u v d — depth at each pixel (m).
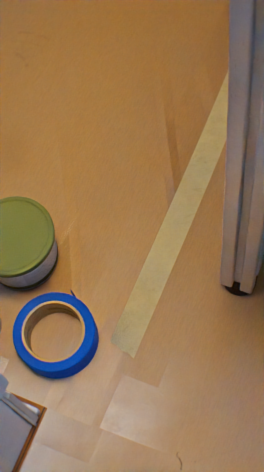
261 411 0.849
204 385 0.871
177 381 0.877
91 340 0.873
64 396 0.883
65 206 0.998
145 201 0.988
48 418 0.873
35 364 0.867
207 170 0.998
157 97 1.063
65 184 1.014
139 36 1.120
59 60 1.116
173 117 1.044
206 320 0.907
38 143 1.049
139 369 0.889
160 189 0.994
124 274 0.945
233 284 0.902
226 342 0.892
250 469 0.820
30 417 0.841
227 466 0.824
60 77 1.100
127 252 0.958
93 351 0.889
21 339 0.883
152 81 1.077
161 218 0.975
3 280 0.917
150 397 0.872
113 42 1.120
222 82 1.063
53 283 0.950
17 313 0.937
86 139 1.043
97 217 0.986
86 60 1.109
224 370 0.877
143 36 1.119
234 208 0.705
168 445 0.844
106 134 1.043
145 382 0.881
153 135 1.034
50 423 0.870
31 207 0.919
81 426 0.865
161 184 0.997
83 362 0.877
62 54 1.121
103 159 1.025
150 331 0.909
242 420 0.847
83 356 0.865
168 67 1.086
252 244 0.762
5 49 1.140
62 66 1.109
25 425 0.844
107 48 1.116
